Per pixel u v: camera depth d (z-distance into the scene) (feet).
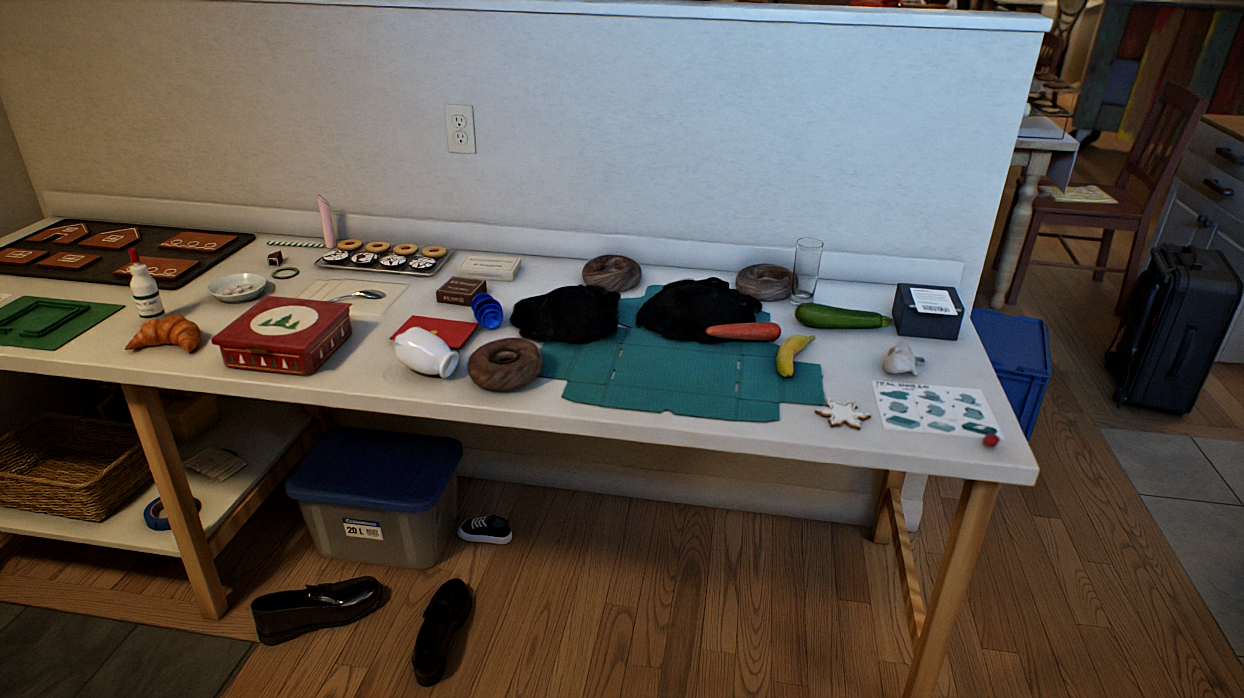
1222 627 6.462
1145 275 9.200
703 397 4.728
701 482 7.528
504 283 6.096
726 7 5.485
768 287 5.825
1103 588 6.811
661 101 5.881
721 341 5.330
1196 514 7.660
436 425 7.756
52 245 6.573
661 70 5.773
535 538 7.235
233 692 5.799
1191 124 9.990
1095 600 6.692
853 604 6.614
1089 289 12.107
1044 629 6.421
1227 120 10.780
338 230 6.769
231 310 5.635
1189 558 7.141
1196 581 6.899
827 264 6.186
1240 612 6.603
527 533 7.290
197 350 5.139
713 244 6.264
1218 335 8.506
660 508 7.617
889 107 5.636
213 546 6.245
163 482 5.667
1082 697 5.871
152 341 5.126
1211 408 9.284
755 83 5.708
